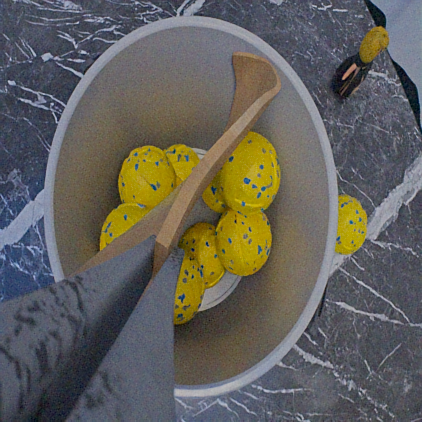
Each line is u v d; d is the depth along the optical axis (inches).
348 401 18.58
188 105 15.20
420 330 19.49
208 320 16.00
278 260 13.93
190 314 14.08
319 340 18.96
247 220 14.29
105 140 12.88
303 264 11.23
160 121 15.76
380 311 19.46
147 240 3.36
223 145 4.34
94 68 10.03
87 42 20.34
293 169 12.76
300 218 12.39
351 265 19.70
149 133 16.06
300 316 9.58
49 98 19.67
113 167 14.65
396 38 20.88
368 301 19.49
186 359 11.13
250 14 21.45
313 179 11.23
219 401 18.12
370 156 20.76
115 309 2.17
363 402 18.63
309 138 10.97
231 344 11.77
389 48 21.88
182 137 18.11
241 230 14.08
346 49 21.72
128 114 13.42
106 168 13.91
